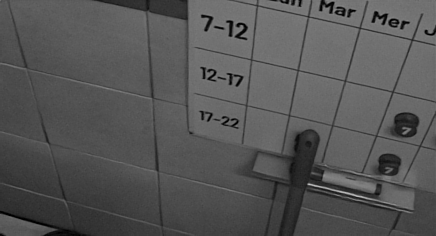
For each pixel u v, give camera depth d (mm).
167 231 1324
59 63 984
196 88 931
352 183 964
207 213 1222
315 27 782
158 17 852
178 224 1287
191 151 1075
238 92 913
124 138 1097
